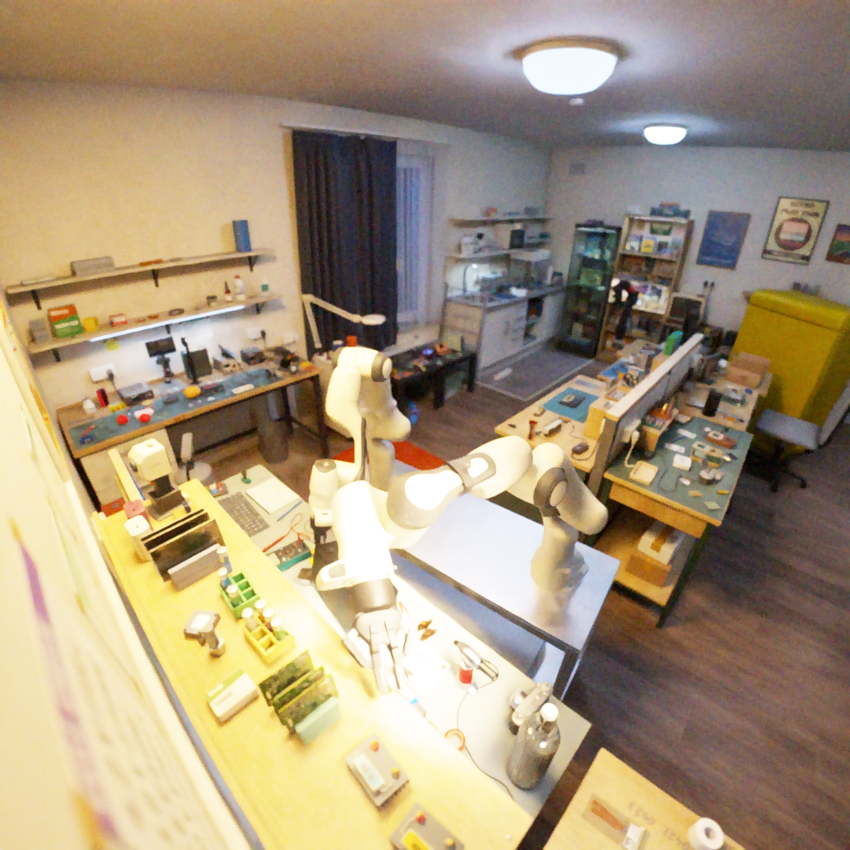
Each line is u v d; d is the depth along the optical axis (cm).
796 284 386.0
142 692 44.5
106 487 217.1
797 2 106.6
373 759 54.4
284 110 271.5
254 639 69.3
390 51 179.6
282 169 287.0
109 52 154.4
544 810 137.5
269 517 161.6
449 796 52.3
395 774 52.4
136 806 18.6
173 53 165.1
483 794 52.5
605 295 537.2
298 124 272.8
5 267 194.1
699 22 129.1
